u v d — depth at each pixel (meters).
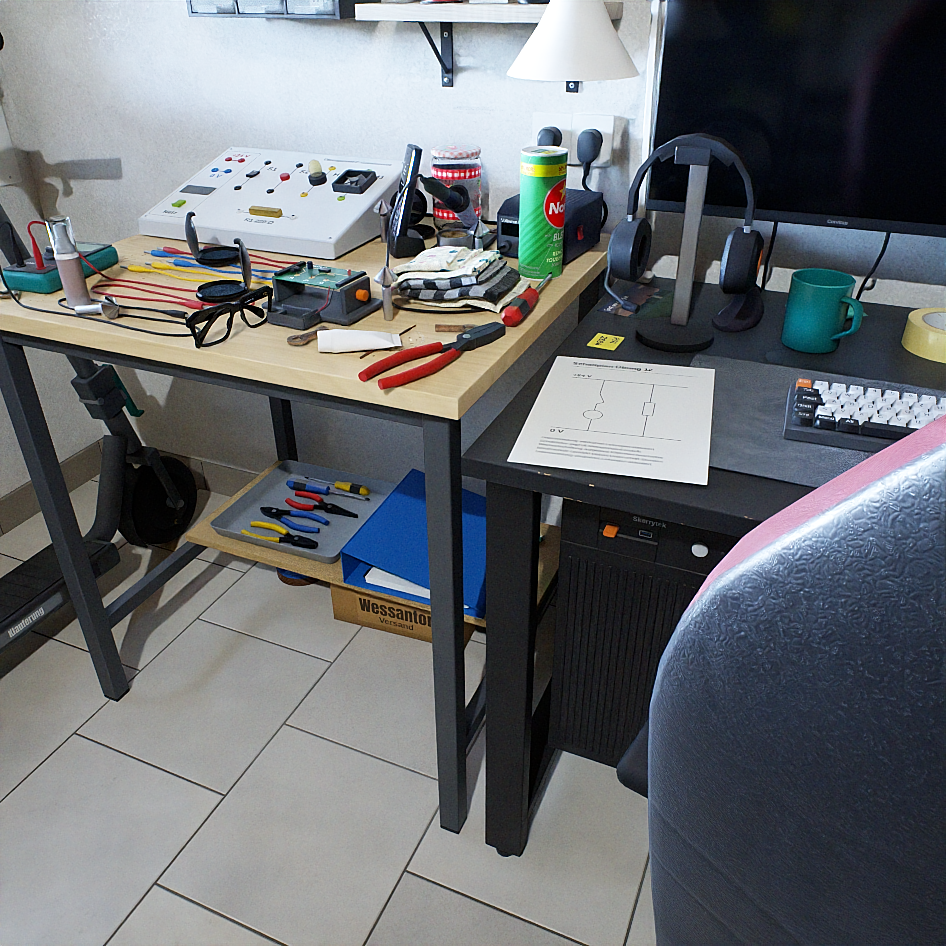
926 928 0.263
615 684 1.086
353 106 1.535
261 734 1.514
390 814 1.368
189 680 1.631
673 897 0.371
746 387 1.040
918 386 1.046
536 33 0.865
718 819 0.311
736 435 0.933
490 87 1.417
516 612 1.033
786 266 1.364
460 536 1.051
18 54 1.788
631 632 1.032
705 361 1.110
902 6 1.003
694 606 0.277
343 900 1.242
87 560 1.437
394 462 1.920
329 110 1.558
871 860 0.265
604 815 1.363
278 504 1.802
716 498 0.828
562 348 1.160
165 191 1.807
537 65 0.850
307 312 1.057
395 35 1.440
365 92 1.512
